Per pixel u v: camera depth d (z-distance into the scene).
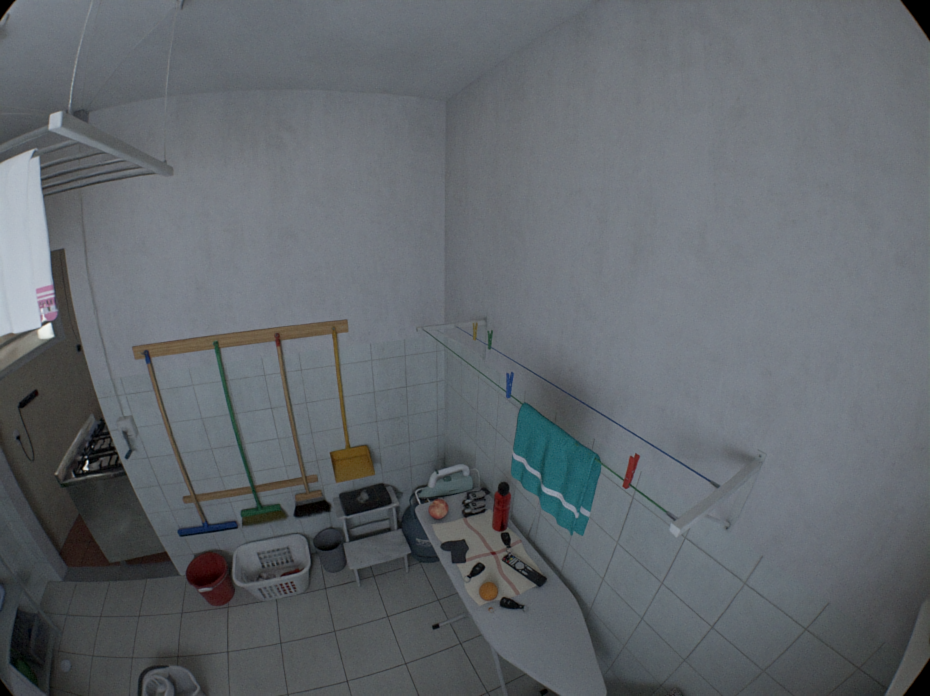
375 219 1.790
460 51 1.149
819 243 0.457
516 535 1.455
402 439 2.268
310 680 1.386
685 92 0.627
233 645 1.482
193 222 1.411
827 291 0.458
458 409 2.112
